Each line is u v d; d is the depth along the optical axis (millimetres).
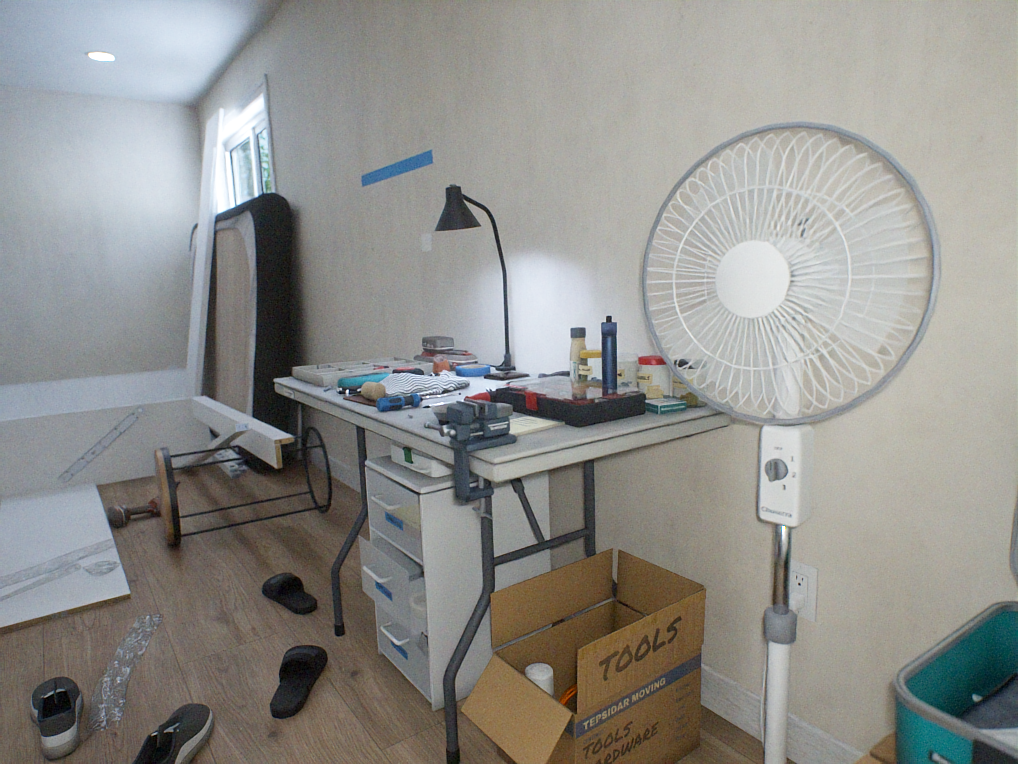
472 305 2208
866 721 1247
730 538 1454
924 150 1050
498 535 1623
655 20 1450
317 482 3442
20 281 4646
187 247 5233
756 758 1389
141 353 5131
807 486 1017
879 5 1078
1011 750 622
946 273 1046
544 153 1811
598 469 1787
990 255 995
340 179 2996
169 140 5078
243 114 4152
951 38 1002
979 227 1002
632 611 1545
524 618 1435
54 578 2291
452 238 2261
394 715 1567
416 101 2348
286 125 3504
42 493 3344
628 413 1293
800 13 1186
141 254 5055
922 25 1031
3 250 4572
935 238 779
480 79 2014
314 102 3140
